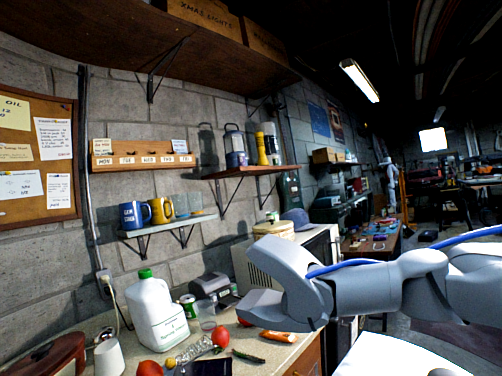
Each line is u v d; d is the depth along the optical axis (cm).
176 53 77.2
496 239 267.4
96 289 65.2
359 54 198.1
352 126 344.4
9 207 50.7
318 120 232.0
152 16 56.1
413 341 130.4
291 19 147.1
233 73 109.6
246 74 112.9
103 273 64.7
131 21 55.9
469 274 18.1
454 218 397.8
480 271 17.8
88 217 68.0
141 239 82.6
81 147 67.9
